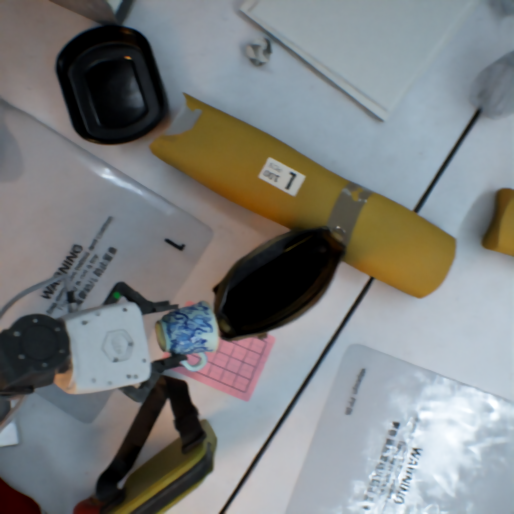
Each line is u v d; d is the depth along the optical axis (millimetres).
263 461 870
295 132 892
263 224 886
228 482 869
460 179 889
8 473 869
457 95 895
